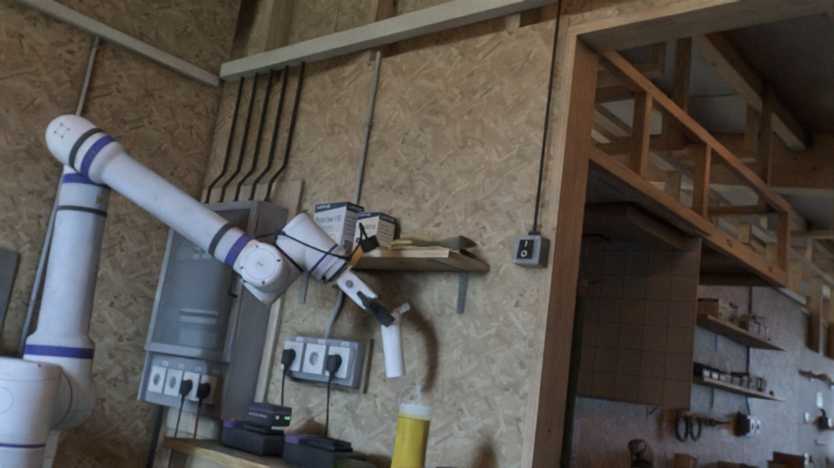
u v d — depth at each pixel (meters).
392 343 1.948
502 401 1.936
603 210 2.732
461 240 2.039
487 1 2.245
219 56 3.141
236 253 1.801
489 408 1.955
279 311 2.555
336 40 2.662
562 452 2.830
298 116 2.777
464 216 2.164
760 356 5.290
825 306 10.674
